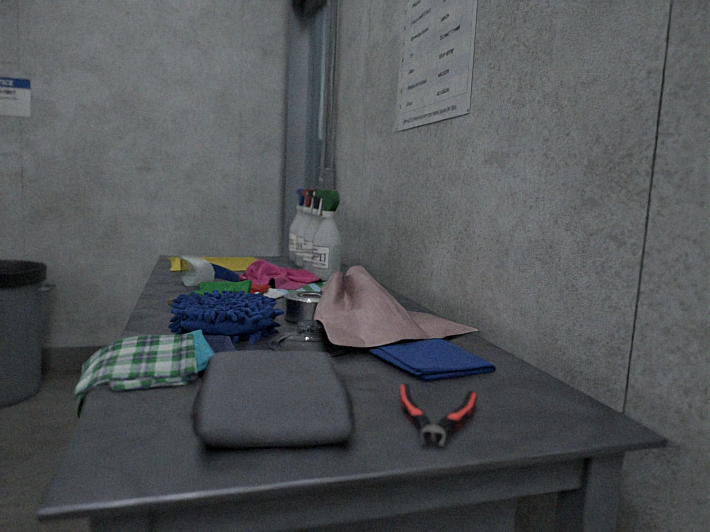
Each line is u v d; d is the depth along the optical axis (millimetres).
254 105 3291
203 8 3127
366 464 517
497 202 1006
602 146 746
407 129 1434
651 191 664
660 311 650
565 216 820
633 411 689
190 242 3297
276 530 517
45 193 3026
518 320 938
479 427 612
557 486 612
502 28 991
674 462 629
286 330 990
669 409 636
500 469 585
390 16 1564
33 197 3011
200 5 3120
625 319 704
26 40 2891
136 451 519
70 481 462
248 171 3338
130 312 3253
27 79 2918
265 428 537
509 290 966
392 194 1541
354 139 1911
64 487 452
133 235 3195
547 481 607
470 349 923
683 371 618
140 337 786
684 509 615
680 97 624
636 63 687
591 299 765
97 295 3185
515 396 713
